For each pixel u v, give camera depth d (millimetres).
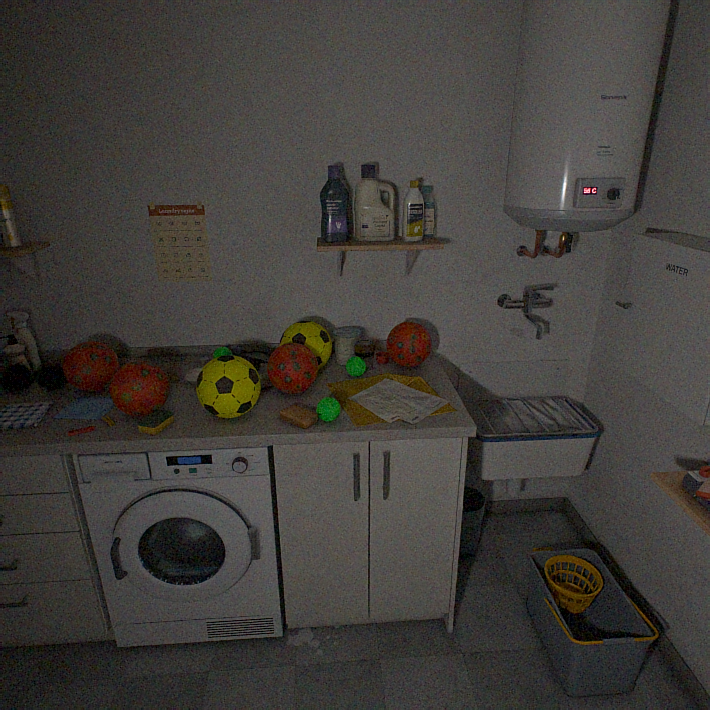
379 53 1827
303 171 1950
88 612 1778
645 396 1930
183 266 2043
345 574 1801
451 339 2241
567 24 1488
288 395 1803
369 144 1933
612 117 1535
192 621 1856
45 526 1640
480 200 2037
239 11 1751
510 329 2244
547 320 2242
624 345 1774
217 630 1880
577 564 2007
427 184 2000
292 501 1675
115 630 1844
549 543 2383
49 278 2023
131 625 1841
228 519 1655
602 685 1695
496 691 1732
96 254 2003
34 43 1741
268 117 1875
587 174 1594
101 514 1663
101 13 1725
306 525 1713
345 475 1654
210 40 1775
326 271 2094
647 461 1930
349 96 1870
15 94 1791
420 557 1798
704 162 1598
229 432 1566
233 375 1555
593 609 1976
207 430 1578
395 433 1581
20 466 1557
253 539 1706
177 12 1739
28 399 1783
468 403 2341
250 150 1910
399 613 1886
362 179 1873
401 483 1681
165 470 1617
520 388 2338
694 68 1628
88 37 1746
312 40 1798
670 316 1534
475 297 2180
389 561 1794
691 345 1450
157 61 1786
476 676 1782
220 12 1748
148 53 1776
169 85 1815
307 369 1737
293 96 1856
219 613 1849
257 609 1855
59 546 1671
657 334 1596
